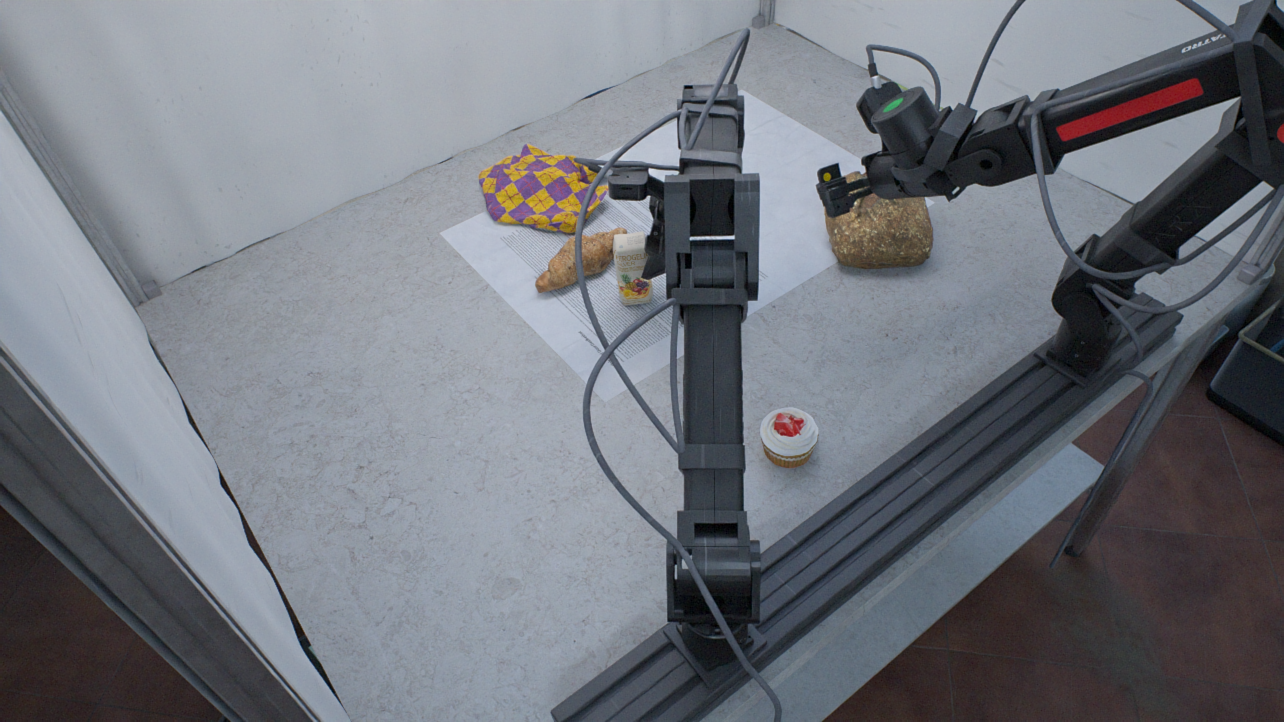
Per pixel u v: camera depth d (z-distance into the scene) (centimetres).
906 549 91.5
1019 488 153.9
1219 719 147.9
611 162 84.4
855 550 89.0
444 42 134.4
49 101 106.6
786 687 132.6
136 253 123.8
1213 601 162.0
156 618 31.3
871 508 91.8
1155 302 109.6
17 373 24.6
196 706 159.3
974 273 120.8
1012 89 136.0
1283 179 76.2
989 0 132.3
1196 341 125.8
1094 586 165.3
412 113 138.1
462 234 132.8
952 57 142.3
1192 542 170.3
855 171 126.0
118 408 61.2
